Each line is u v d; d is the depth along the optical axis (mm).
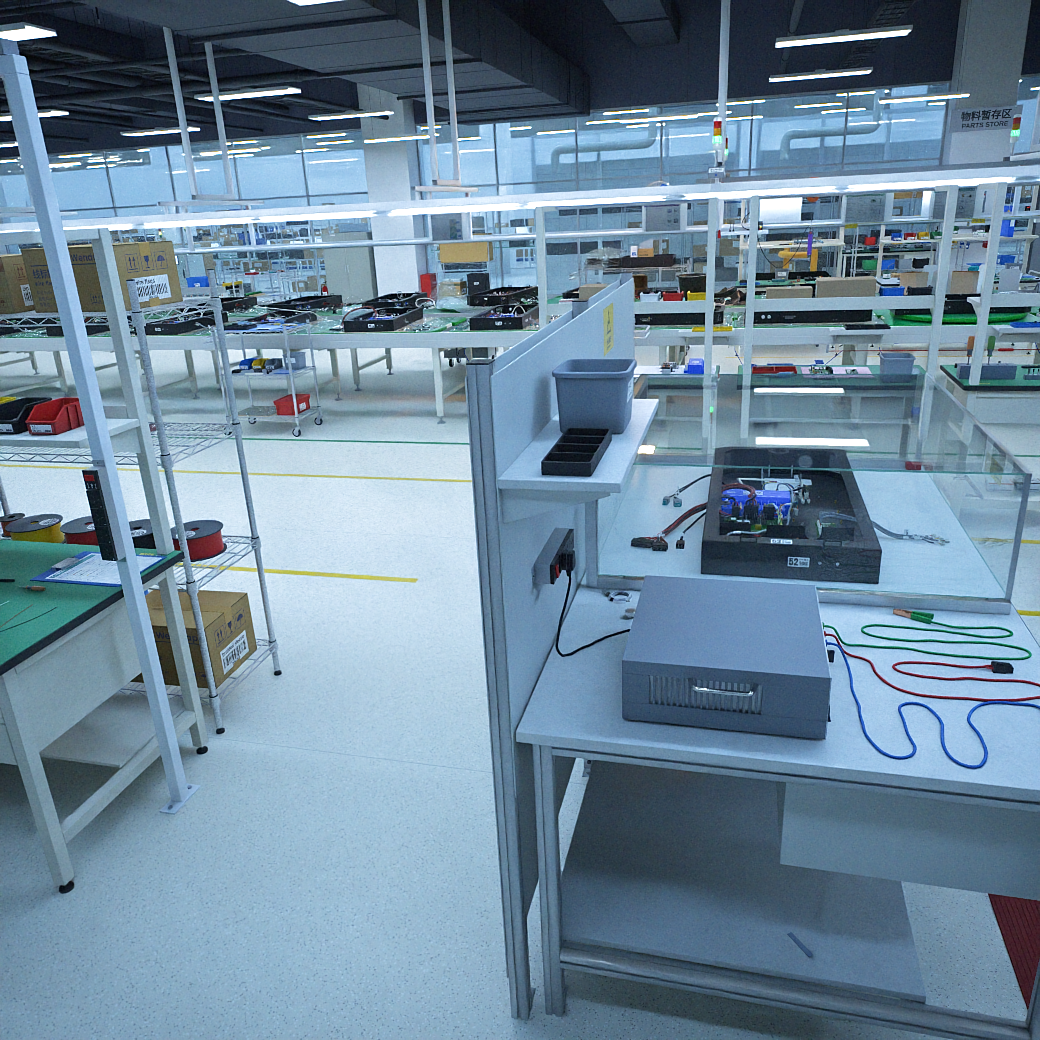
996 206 3923
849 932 1852
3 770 2913
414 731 3012
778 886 1985
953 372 4521
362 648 3610
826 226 6697
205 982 2057
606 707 1710
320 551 4687
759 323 6580
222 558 4660
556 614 2014
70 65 11530
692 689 1561
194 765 2886
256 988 2034
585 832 2188
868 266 13258
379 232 16834
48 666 2303
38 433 2399
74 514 5512
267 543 4844
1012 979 1957
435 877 2346
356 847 2472
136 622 2476
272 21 6967
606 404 1691
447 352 9899
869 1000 1715
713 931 1873
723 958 1805
